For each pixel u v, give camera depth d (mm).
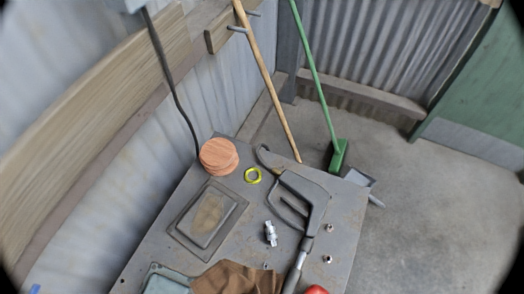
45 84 415
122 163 676
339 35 1477
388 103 1584
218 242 652
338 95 1864
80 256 638
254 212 708
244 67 1255
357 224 680
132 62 442
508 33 995
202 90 975
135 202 799
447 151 1714
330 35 1513
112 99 428
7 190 293
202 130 1091
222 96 1133
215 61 971
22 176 312
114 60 404
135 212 806
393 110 1608
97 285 739
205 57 889
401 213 1475
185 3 704
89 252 663
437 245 1352
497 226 1379
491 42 1079
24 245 335
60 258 560
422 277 1259
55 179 366
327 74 1746
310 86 1762
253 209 713
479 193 1517
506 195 1492
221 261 628
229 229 671
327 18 1434
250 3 799
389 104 1586
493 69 1170
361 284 1263
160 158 866
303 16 1387
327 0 1360
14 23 323
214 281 600
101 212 660
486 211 1443
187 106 890
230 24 728
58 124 345
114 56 402
